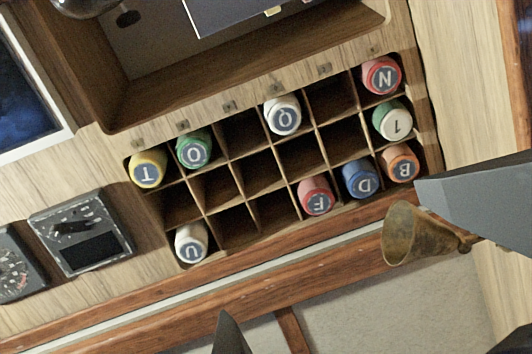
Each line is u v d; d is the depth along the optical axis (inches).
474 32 19.05
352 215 30.20
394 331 32.64
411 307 32.11
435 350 33.23
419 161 28.90
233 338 5.30
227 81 27.49
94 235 28.77
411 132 29.68
